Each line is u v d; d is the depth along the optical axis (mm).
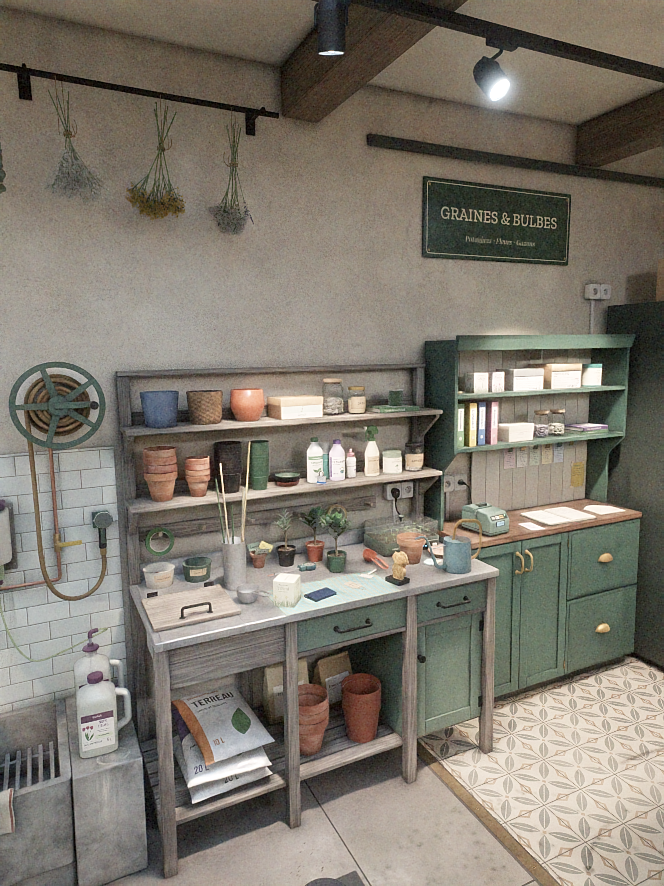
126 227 2416
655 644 3452
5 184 2224
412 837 2306
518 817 2398
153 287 2486
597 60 2110
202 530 2653
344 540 2986
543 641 3173
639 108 3026
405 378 3072
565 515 3278
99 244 2380
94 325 2406
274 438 2796
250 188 2614
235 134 2561
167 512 2619
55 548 2400
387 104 2851
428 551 2820
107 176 2366
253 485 2608
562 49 2039
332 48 1669
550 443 3498
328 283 2825
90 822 2082
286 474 2752
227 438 2698
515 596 3039
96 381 2243
